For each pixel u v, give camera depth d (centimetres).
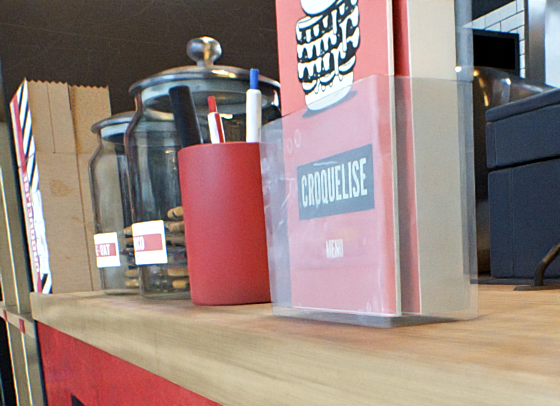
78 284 94.6
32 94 89.6
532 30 359.9
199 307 47.8
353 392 23.2
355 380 22.9
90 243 94.9
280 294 48.8
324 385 24.9
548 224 52.7
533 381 16.0
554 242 52.4
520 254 55.6
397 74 28.2
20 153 100.2
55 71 108.8
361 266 30.8
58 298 81.7
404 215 29.0
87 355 72.6
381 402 21.7
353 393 23.2
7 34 105.3
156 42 115.0
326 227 33.1
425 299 29.0
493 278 57.5
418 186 28.2
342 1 29.7
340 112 30.9
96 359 68.2
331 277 33.2
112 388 63.0
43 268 97.1
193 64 118.1
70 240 93.6
